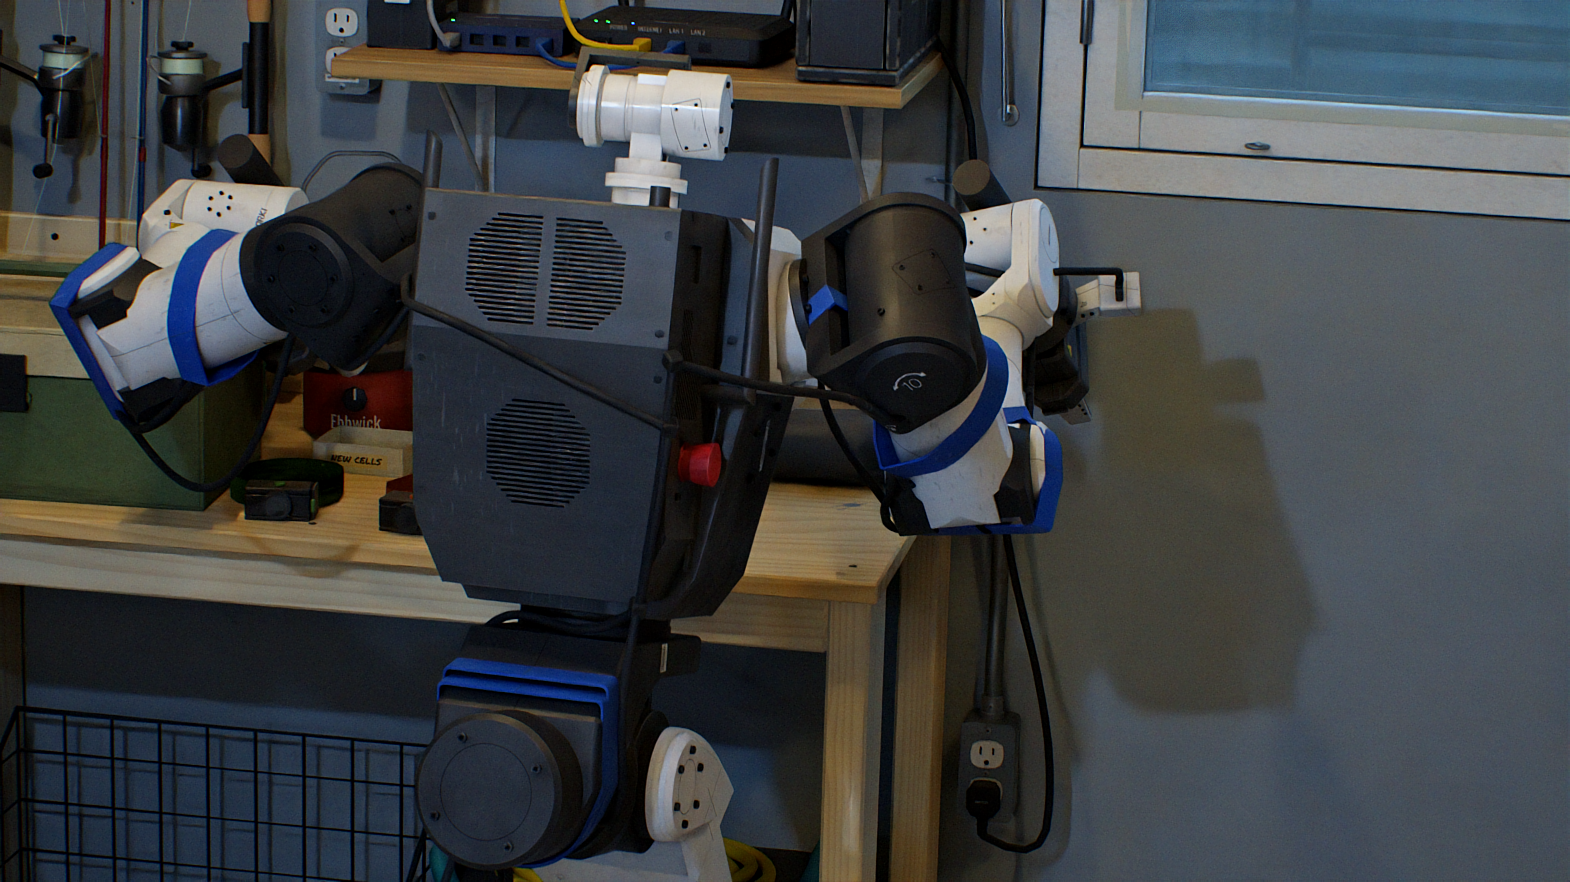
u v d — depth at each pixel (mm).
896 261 2890
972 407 2988
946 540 3860
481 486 2857
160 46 3938
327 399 3778
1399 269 3760
